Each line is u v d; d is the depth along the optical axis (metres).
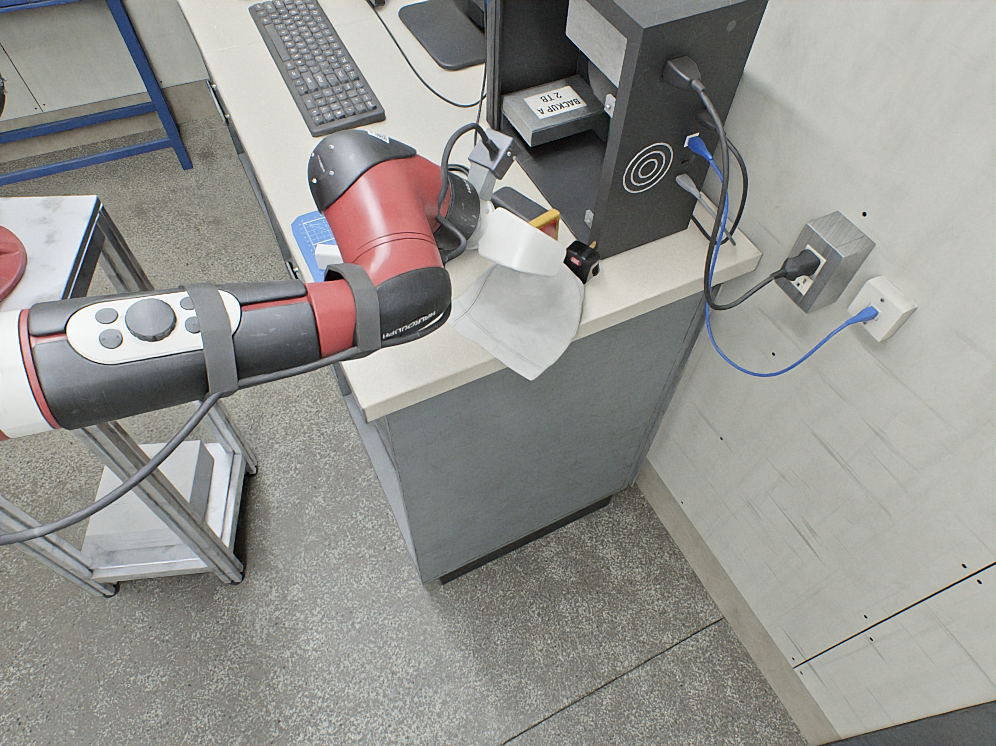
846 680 1.284
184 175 2.512
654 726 1.509
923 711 1.122
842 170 0.880
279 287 0.521
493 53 1.071
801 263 0.888
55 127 2.455
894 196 0.827
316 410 1.948
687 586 1.688
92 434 1.050
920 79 0.751
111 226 1.110
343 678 1.545
